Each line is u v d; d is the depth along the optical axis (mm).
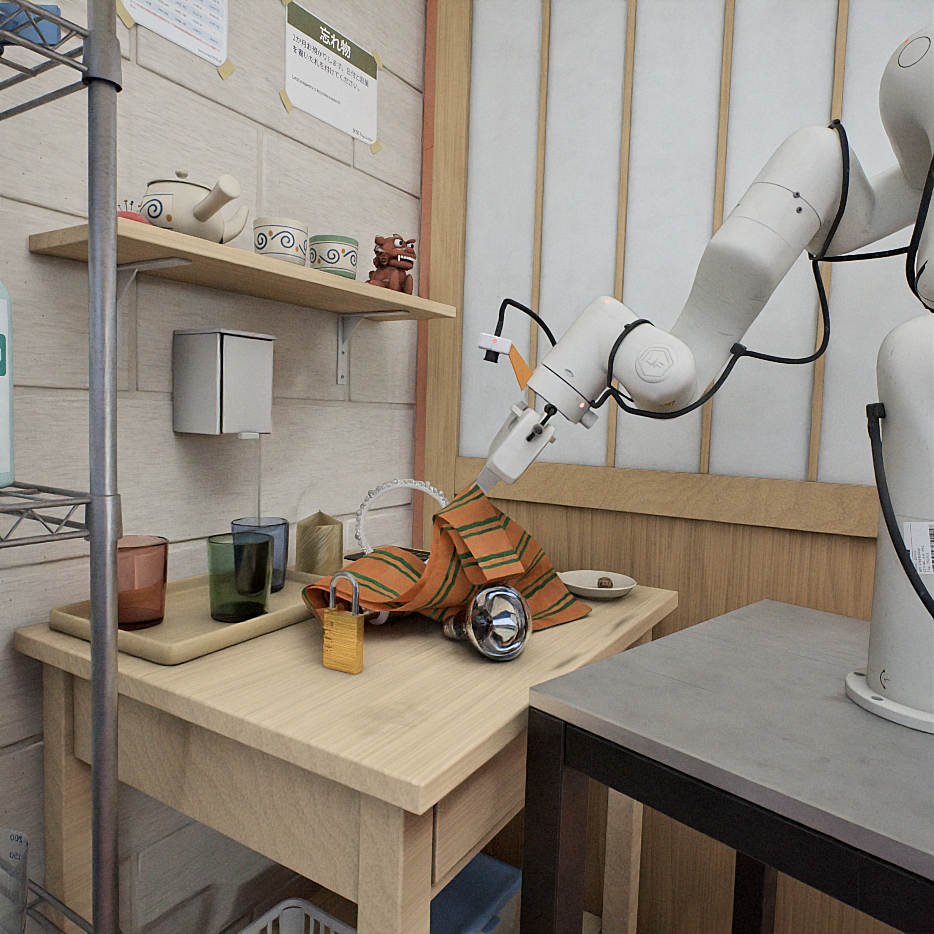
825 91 963
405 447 1362
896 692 537
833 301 968
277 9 1026
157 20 865
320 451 1162
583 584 1012
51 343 784
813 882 412
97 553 529
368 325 1245
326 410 1168
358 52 1175
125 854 909
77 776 768
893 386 532
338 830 556
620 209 1115
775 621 782
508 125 1222
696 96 1053
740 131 1023
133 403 873
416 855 525
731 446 1048
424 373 1368
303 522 1016
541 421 686
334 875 560
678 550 1094
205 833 1011
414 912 528
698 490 1064
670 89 1073
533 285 1201
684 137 1065
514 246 1226
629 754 504
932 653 518
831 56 957
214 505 987
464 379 1293
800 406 996
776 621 782
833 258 778
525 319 1221
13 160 740
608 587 973
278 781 590
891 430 542
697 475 1064
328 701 599
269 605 864
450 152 1272
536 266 1197
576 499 1171
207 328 960
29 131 751
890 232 732
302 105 1077
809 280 983
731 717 525
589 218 1151
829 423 977
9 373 546
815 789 425
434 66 1326
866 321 949
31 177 756
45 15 476
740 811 444
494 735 556
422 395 1373
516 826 1271
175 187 780
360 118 1190
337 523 1025
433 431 1318
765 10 998
